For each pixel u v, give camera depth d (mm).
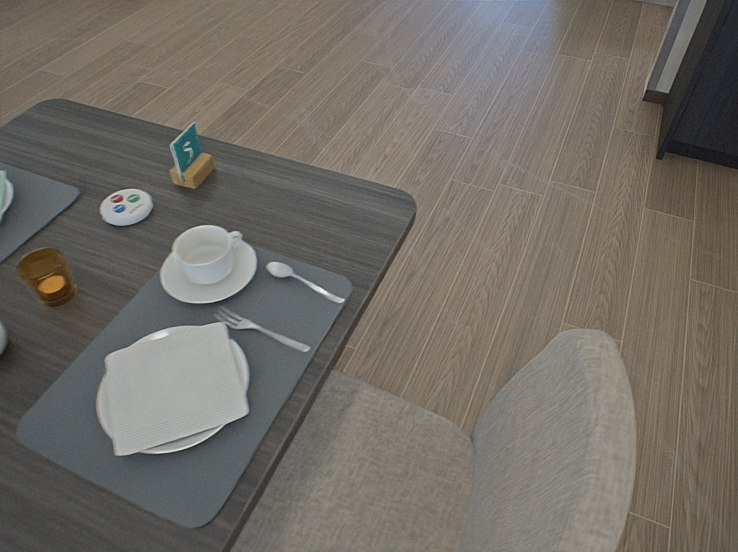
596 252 1997
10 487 662
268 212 997
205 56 2956
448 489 951
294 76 2817
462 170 2309
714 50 2008
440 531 904
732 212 2151
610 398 637
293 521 911
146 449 673
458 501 938
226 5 3397
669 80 2592
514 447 807
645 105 2666
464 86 2764
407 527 906
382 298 1846
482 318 1794
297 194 1030
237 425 716
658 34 3189
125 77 2806
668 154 2401
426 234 2052
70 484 666
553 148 2420
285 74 2830
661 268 1947
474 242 2026
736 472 1455
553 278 1912
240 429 713
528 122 2554
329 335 818
